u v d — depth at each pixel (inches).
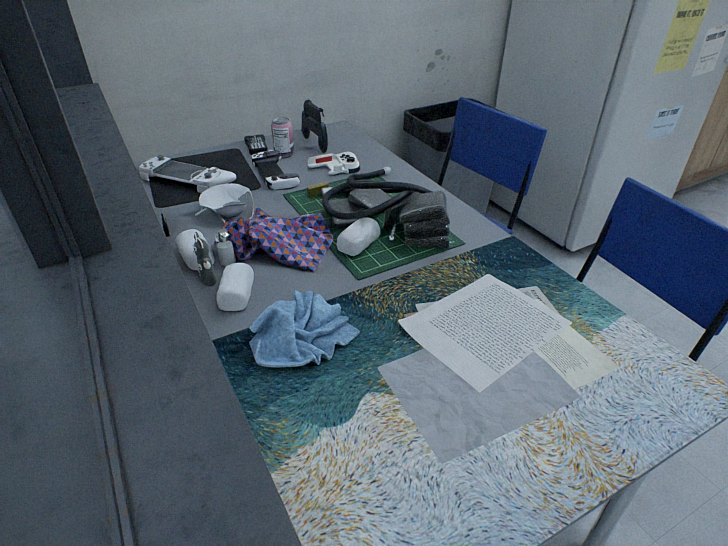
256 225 45.34
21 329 23.20
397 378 35.33
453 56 92.47
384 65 86.55
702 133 105.64
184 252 44.80
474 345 37.57
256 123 80.86
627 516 57.11
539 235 103.41
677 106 86.99
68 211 26.07
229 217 52.65
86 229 27.00
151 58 68.67
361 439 31.44
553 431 31.94
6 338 22.73
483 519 27.47
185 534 15.86
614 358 36.93
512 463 30.15
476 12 89.89
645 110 83.13
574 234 94.01
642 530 55.86
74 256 27.46
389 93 89.99
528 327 39.15
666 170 96.69
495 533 26.87
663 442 31.33
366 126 91.32
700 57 82.73
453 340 38.01
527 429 32.05
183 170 58.65
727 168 125.46
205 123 76.90
